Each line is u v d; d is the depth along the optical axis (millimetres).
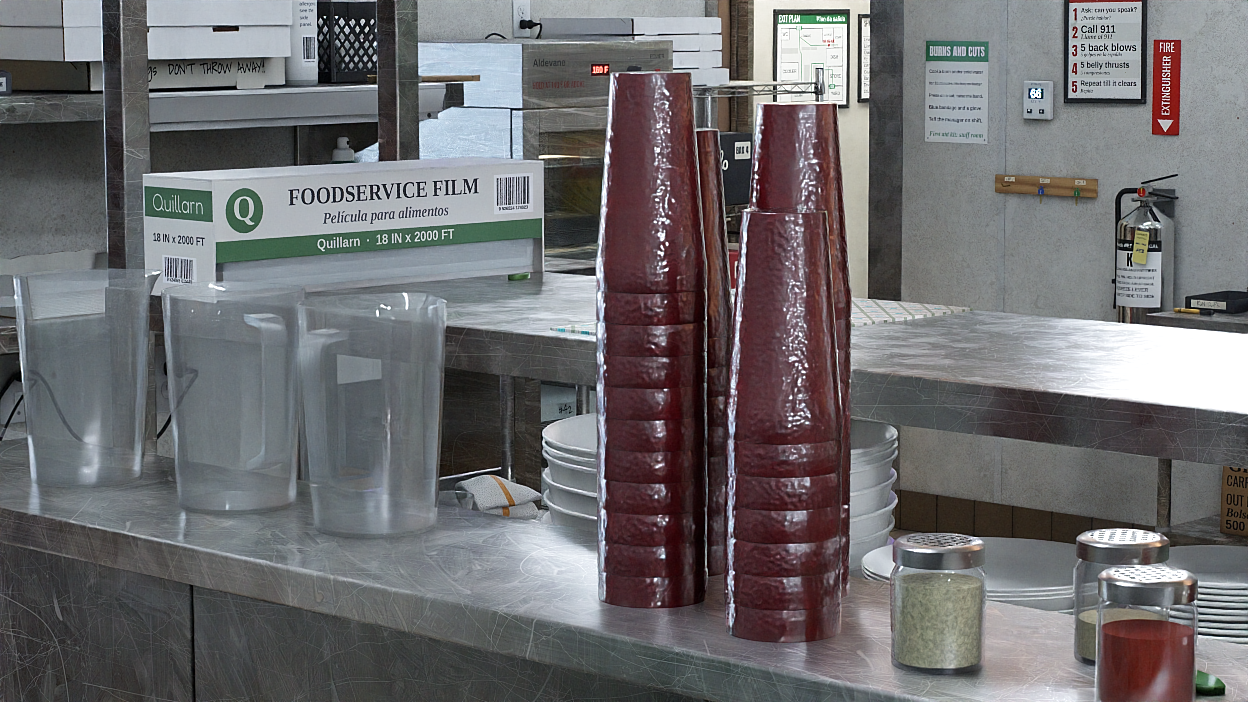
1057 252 9208
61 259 4585
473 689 2193
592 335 2723
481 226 3286
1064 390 2325
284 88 4418
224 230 3034
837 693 1917
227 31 4294
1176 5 8813
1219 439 2216
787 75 10846
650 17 8328
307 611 2325
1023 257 9303
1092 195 9079
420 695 2237
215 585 2383
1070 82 9105
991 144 9351
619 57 7507
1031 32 9199
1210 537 8268
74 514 2553
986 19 9318
